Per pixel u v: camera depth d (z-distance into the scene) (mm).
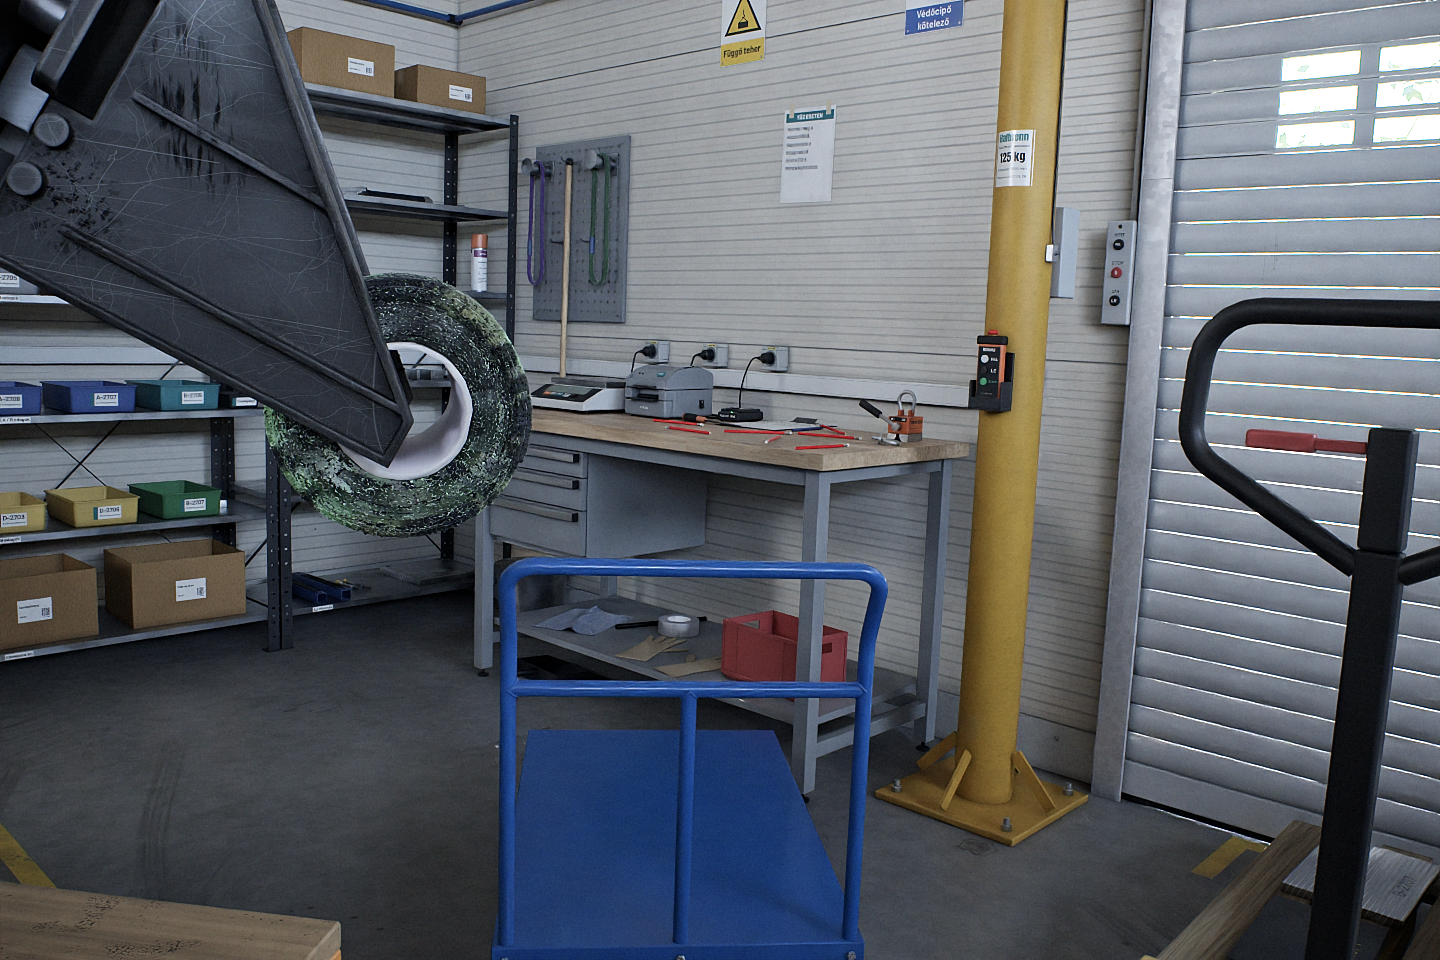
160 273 201
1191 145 2773
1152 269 2840
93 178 196
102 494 3876
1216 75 2719
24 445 3869
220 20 197
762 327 3833
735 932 1871
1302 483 2656
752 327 3864
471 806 2826
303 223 205
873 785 3059
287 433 214
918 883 2513
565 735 2747
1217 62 2719
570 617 3903
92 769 2936
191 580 3868
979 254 3255
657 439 3143
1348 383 2568
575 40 4383
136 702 3459
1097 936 2305
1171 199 2799
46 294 3612
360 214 4680
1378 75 2482
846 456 2818
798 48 3648
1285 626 2699
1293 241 2628
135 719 3314
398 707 3526
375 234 4739
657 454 3213
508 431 225
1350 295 2552
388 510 222
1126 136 2936
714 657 3482
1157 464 2889
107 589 3929
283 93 201
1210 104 2734
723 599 4042
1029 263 2735
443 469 223
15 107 190
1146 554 2926
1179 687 2892
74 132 194
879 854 2649
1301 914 2070
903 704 3362
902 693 3270
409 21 4732
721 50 3870
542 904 1937
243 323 202
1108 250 2899
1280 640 2709
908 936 2286
